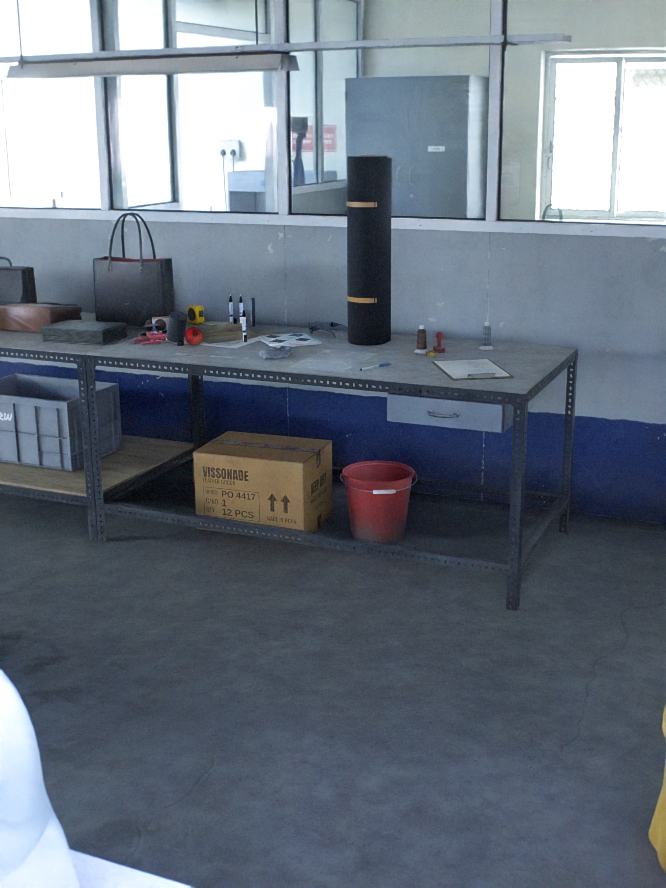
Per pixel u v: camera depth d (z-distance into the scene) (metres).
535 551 4.192
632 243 4.577
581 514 4.966
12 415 5.027
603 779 2.967
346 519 4.932
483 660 3.635
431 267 4.955
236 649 3.727
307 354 4.428
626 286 4.632
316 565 4.426
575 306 4.740
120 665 3.622
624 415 4.774
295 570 4.379
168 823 2.798
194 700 3.399
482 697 3.401
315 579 4.291
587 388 4.810
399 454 5.255
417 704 3.365
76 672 3.577
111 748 3.139
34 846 1.230
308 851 2.686
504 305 4.865
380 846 2.703
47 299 5.854
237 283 5.371
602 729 3.213
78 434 4.993
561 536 4.707
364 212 4.422
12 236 5.842
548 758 3.070
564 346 4.803
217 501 4.755
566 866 2.619
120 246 5.586
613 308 4.677
